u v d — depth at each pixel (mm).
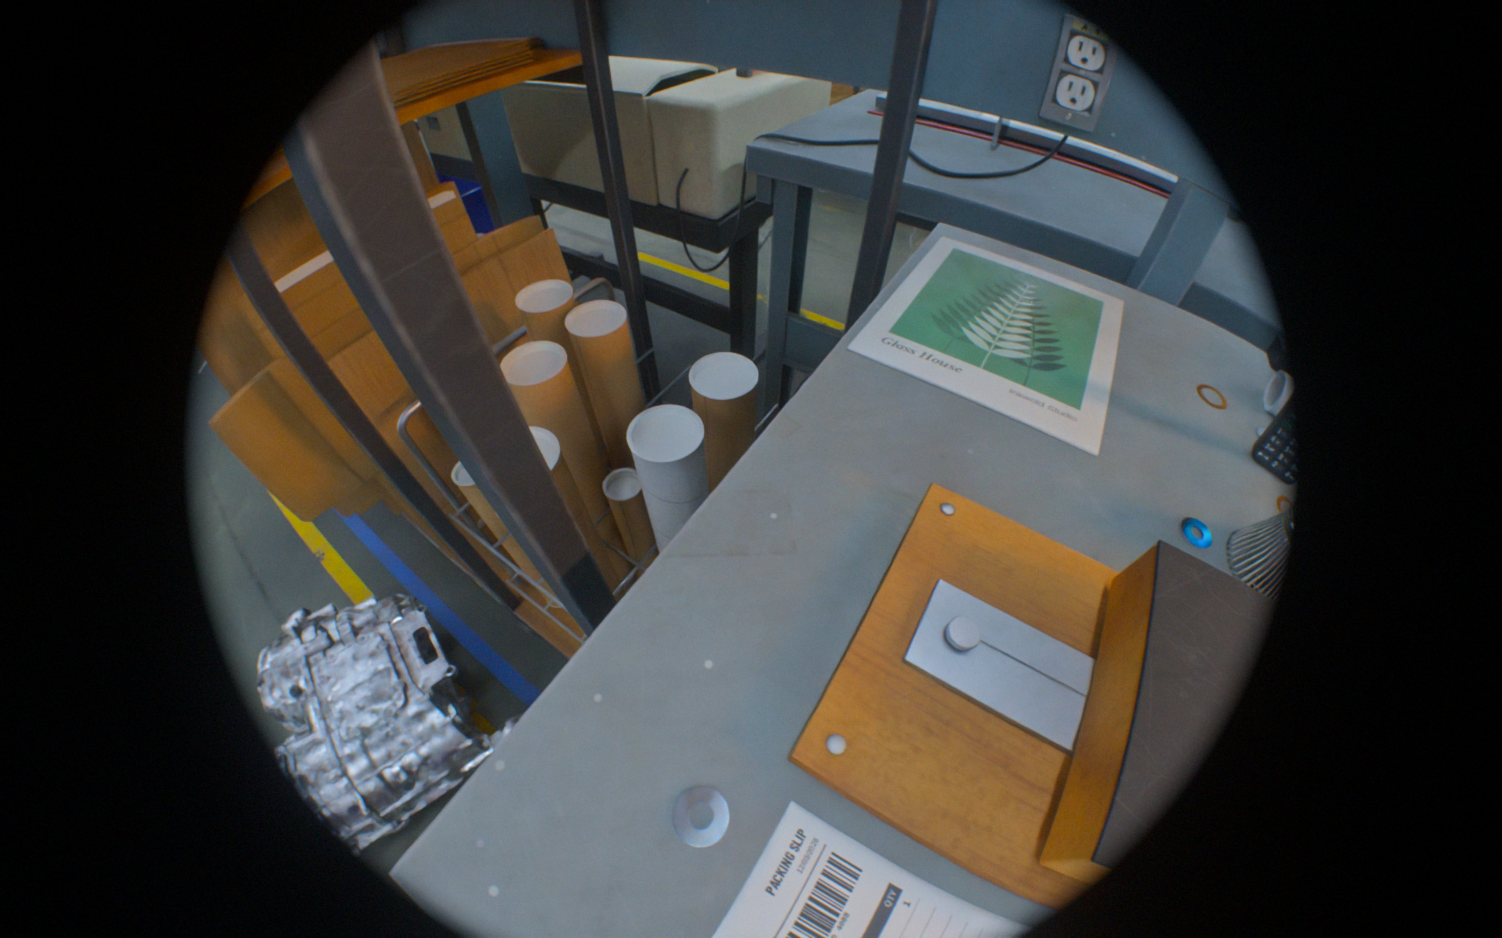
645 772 215
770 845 196
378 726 776
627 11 591
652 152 962
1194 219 411
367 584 1208
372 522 1332
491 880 183
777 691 239
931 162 711
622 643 254
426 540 1299
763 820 203
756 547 291
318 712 764
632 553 813
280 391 696
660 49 609
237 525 1307
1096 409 364
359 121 115
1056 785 192
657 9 569
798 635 258
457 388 186
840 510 308
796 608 267
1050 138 767
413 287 153
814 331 955
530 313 673
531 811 203
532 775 213
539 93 994
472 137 952
